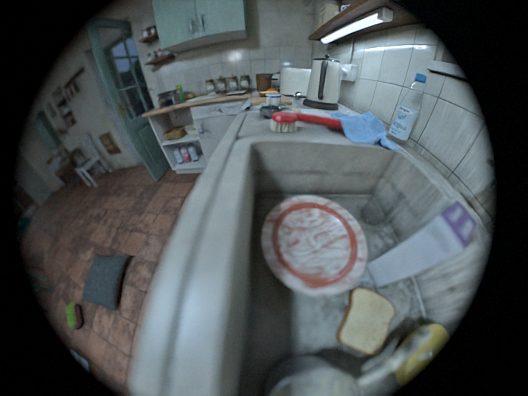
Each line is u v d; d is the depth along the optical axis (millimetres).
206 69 1089
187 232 133
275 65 1054
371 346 117
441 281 112
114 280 675
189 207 157
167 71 1059
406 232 228
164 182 1631
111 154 1839
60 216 1251
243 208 190
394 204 274
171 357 57
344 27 290
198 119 1147
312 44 862
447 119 143
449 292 88
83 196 1591
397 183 264
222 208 153
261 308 203
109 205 1386
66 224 1135
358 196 371
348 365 111
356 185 346
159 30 593
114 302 580
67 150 1670
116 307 574
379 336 124
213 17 584
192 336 68
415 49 146
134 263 882
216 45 919
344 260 225
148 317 74
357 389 56
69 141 1520
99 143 1666
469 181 112
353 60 450
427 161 221
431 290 127
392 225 277
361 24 214
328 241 279
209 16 574
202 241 125
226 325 87
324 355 134
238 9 545
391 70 270
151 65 983
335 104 500
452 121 131
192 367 52
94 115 1279
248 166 245
